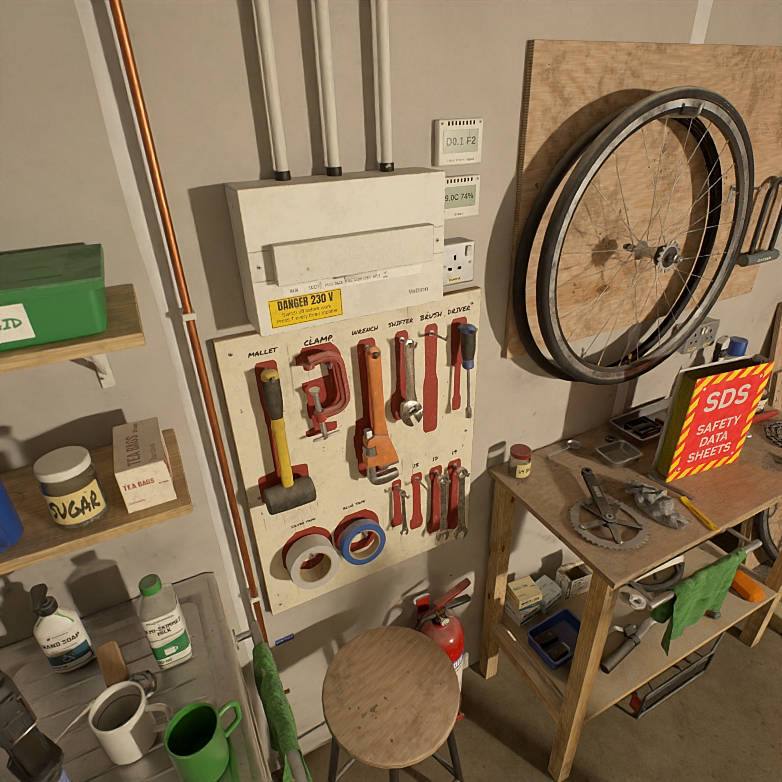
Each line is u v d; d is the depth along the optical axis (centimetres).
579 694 131.1
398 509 130.6
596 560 113.3
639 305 141.0
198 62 74.3
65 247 73.2
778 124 135.7
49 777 64.1
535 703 173.7
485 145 100.9
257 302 83.2
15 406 82.3
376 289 92.2
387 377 111.4
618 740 162.9
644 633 159.2
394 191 85.9
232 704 80.5
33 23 64.8
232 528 111.9
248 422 100.5
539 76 98.2
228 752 80.3
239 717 82.7
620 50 103.9
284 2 76.0
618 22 102.8
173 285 85.4
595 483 132.4
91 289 59.6
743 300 166.8
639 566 111.6
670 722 167.2
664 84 112.7
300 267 81.6
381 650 125.9
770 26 121.9
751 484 134.0
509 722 168.6
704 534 119.2
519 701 174.4
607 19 101.4
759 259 149.7
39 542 71.0
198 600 106.9
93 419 88.7
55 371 82.8
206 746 73.8
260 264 80.8
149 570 106.8
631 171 119.0
